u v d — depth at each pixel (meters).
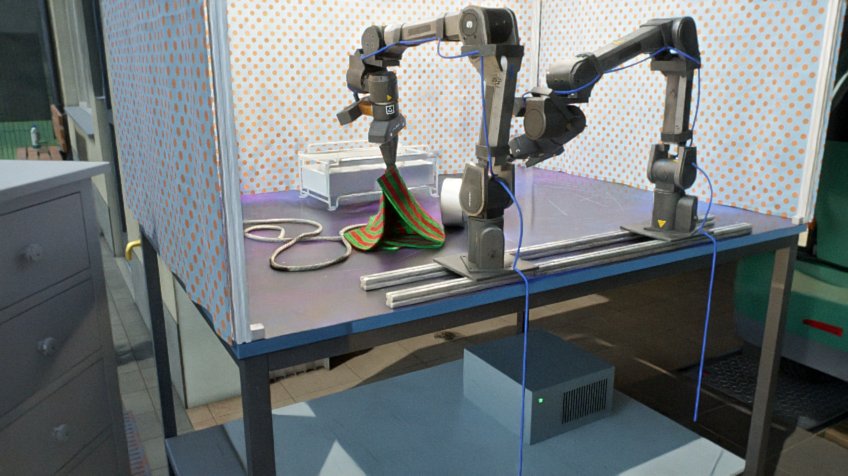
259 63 1.868
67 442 1.238
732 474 1.753
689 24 1.255
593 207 1.752
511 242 1.414
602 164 2.149
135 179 1.551
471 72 2.239
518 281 1.160
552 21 2.252
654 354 2.996
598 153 2.153
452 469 1.771
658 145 1.396
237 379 2.608
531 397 1.839
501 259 1.128
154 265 1.791
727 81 1.721
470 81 2.245
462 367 2.361
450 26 1.114
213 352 2.532
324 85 1.976
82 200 1.255
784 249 1.597
